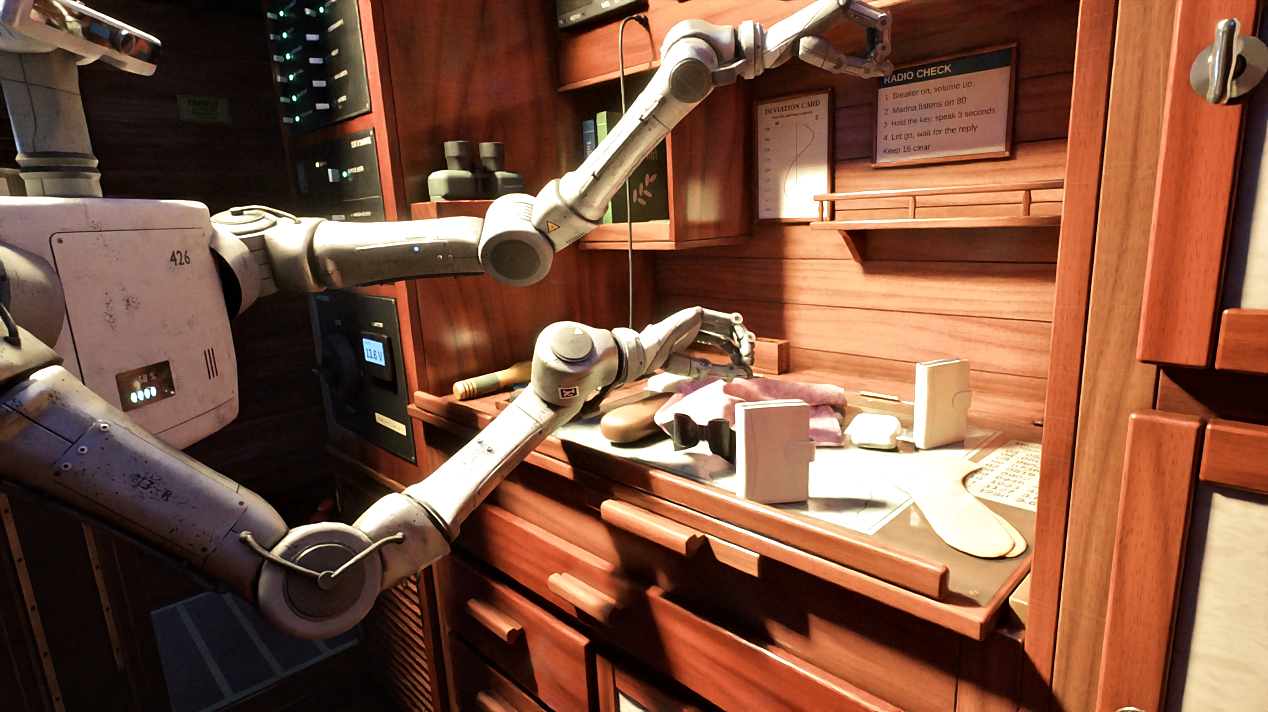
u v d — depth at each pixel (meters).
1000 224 0.940
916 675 0.579
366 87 1.111
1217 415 0.401
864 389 1.136
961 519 0.642
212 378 0.808
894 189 1.042
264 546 0.582
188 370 0.765
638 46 1.154
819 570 0.601
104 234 0.659
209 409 0.799
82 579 0.835
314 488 3.101
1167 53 0.386
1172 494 0.407
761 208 1.329
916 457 0.812
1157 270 0.392
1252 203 0.361
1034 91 0.967
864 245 1.187
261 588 0.565
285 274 0.917
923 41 1.061
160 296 0.726
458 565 1.158
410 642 1.406
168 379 0.733
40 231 0.605
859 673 0.622
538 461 0.903
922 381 0.827
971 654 0.540
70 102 0.685
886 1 0.838
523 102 1.270
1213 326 0.379
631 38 1.163
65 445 0.519
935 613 0.527
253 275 0.888
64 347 0.625
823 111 1.198
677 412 0.855
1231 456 0.383
